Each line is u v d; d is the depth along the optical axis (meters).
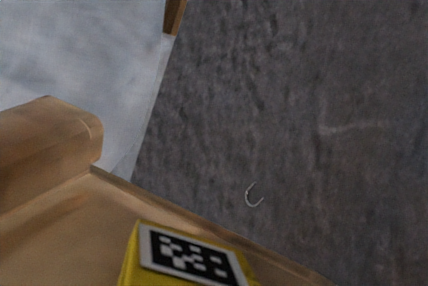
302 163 0.351
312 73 0.352
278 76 0.372
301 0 0.363
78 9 0.409
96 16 0.420
